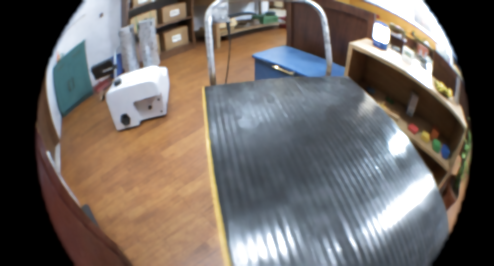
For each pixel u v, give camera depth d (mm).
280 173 356
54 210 214
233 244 264
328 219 290
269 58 1339
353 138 419
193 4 2492
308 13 1347
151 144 1326
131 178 1111
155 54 1559
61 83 1378
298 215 298
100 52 1995
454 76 604
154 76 1314
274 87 562
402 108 1033
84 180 1051
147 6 2155
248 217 296
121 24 1992
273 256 251
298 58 1358
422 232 233
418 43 3560
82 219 428
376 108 508
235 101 512
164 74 1676
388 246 237
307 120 459
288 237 272
